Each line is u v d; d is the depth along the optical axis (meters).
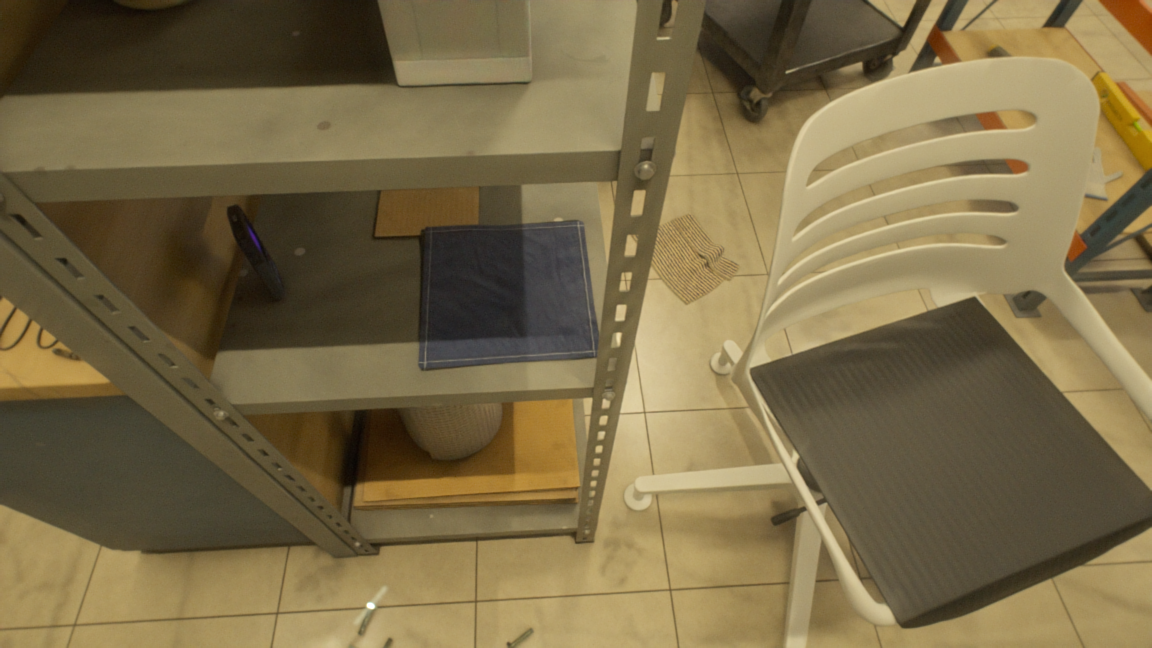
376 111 0.458
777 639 1.236
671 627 1.247
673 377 1.558
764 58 1.893
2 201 0.440
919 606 0.776
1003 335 1.003
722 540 1.341
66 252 0.487
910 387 0.945
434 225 0.870
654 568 1.309
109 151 0.433
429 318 0.786
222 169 0.431
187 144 0.437
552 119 0.454
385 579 1.295
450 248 0.849
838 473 0.871
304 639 1.233
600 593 1.283
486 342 0.767
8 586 1.284
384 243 0.857
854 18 2.091
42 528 1.349
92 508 1.031
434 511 1.263
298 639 1.233
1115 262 1.767
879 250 1.788
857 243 0.914
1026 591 1.287
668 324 1.645
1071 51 1.877
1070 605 1.273
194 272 0.761
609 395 0.743
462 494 1.238
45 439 0.802
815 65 1.945
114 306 0.581
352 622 1.250
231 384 0.737
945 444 0.892
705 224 1.839
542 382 0.740
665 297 1.693
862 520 0.835
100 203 0.600
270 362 0.753
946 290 1.066
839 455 0.885
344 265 0.836
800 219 0.796
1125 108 1.652
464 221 0.874
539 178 0.454
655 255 1.771
